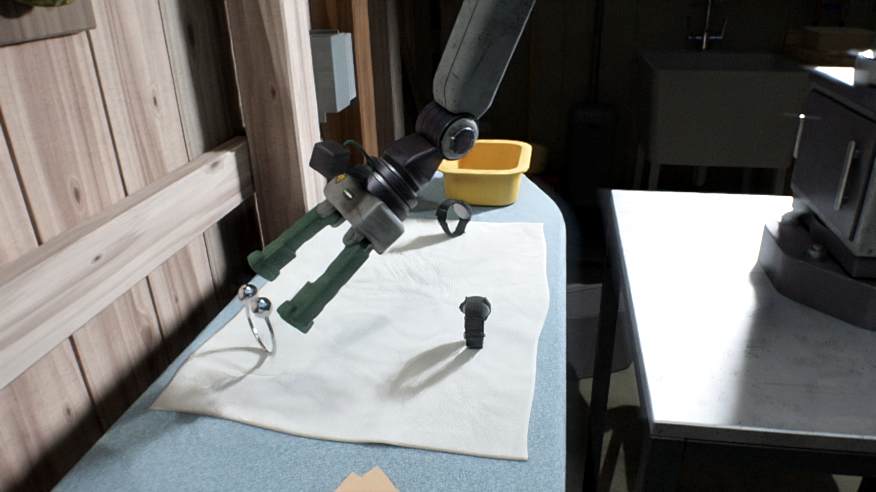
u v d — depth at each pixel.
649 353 0.552
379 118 1.462
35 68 0.581
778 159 2.116
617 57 2.603
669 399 0.493
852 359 0.530
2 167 0.551
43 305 0.562
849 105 0.579
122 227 0.667
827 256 0.612
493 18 0.527
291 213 0.968
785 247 0.638
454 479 0.444
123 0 0.697
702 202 0.887
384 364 0.574
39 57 0.584
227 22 0.928
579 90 2.690
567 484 1.559
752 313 0.607
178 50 0.810
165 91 0.788
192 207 0.800
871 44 2.290
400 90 1.491
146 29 0.742
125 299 0.733
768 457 0.467
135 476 0.452
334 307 0.673
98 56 0.665
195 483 0.445
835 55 2.034
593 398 1.081
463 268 0.750
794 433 0.452
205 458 0.468
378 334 0.622
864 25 2.370
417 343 0.605
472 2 0.530
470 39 0.533
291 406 0.522
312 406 0.522
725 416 0.471
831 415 0.466
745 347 0.554
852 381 0.502
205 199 0.830
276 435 0.491
